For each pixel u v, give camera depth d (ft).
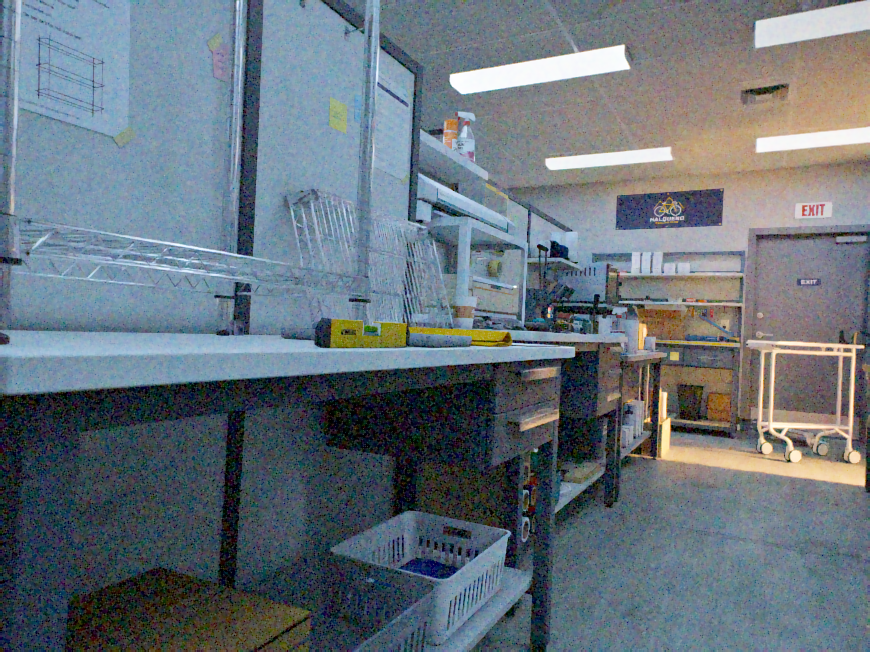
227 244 3.960
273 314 4.832
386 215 5.699
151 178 3.843
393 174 6.293
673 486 12.576
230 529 4.494
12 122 1.855
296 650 2.994
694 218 22.145
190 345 2.354
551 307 13.228
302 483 5.227
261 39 4.579
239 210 4.475
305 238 5.133
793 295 20.957
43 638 1.671
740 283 21.202
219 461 4.412
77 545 3.532
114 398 1.839
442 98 15.969
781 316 21.096
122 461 3.747
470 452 4.510
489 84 14.384
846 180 20.150
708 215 21.940
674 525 9.939
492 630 6.147
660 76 14.100
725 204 21.712
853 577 8.184
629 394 11.735
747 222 21.385
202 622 2.934
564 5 11.275
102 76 3.546
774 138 17.847
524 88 15.082
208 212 4.236
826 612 7.057
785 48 12.614
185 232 4.077
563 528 9.462
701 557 8.550
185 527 4.178
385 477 6.398
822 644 6.302
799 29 11.422
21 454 1.604
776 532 9.903
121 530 3.765
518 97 15.666
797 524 10.420
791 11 11.244
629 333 11.909
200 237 4.184
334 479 5.622
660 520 10.167
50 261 3.084
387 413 4.845
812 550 9.145
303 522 5.261
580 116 16.817
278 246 4.852
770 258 21.294
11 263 1.842
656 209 22.741
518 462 6.428
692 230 22.170
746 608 7.012
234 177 3.979
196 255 2.642
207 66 4.192
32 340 2.181
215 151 4.272
